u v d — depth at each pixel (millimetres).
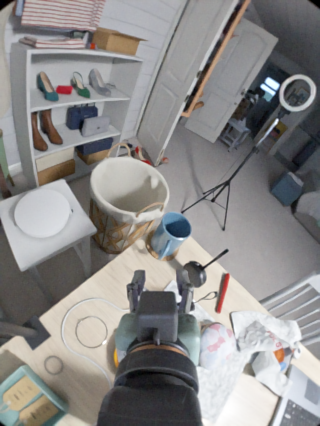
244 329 423
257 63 1956
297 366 398
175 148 2417
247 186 2579
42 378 225
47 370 236
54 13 514
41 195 599
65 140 1167
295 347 432
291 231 2355
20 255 488
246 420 272
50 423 176
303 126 4357
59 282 964
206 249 1542
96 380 261
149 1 901
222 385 319
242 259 1632
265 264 1714
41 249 530
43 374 231
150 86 1717
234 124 2846
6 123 925
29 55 530
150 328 88
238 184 2495
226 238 1720
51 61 827
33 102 791
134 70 1106
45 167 1173
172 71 1462
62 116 1217
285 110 975
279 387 330
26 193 620
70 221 631
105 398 51
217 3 859
